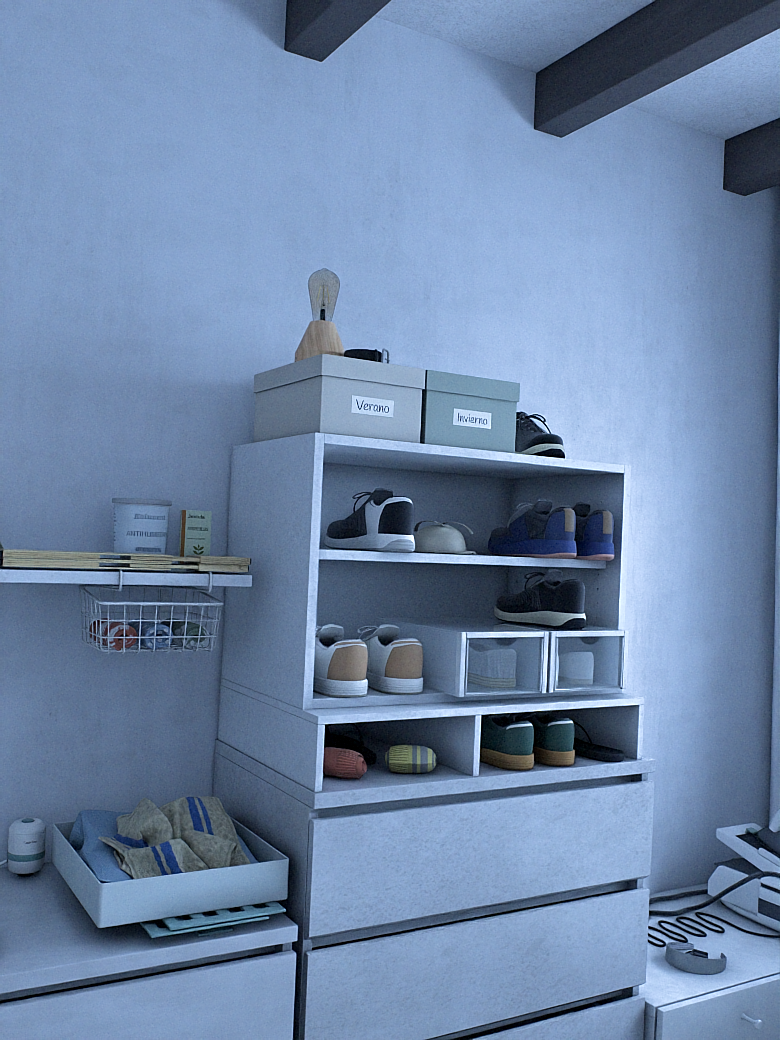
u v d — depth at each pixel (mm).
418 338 2351
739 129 2801
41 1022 1448
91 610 1774
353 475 2238
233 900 1642
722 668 2890
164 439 2041
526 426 2192
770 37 2296
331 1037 1691
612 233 2659
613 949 2017
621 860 2026
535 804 1911
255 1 2134
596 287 2632
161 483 2039
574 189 2591
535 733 2004
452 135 2395
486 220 2448
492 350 2461
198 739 2084
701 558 2841
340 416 1785
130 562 1733
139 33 2007
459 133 2406
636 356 2707
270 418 1951
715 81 2523
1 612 1883
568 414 2586
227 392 2110
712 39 2037
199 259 2076
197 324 2075
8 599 1889
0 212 1876
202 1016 1573
